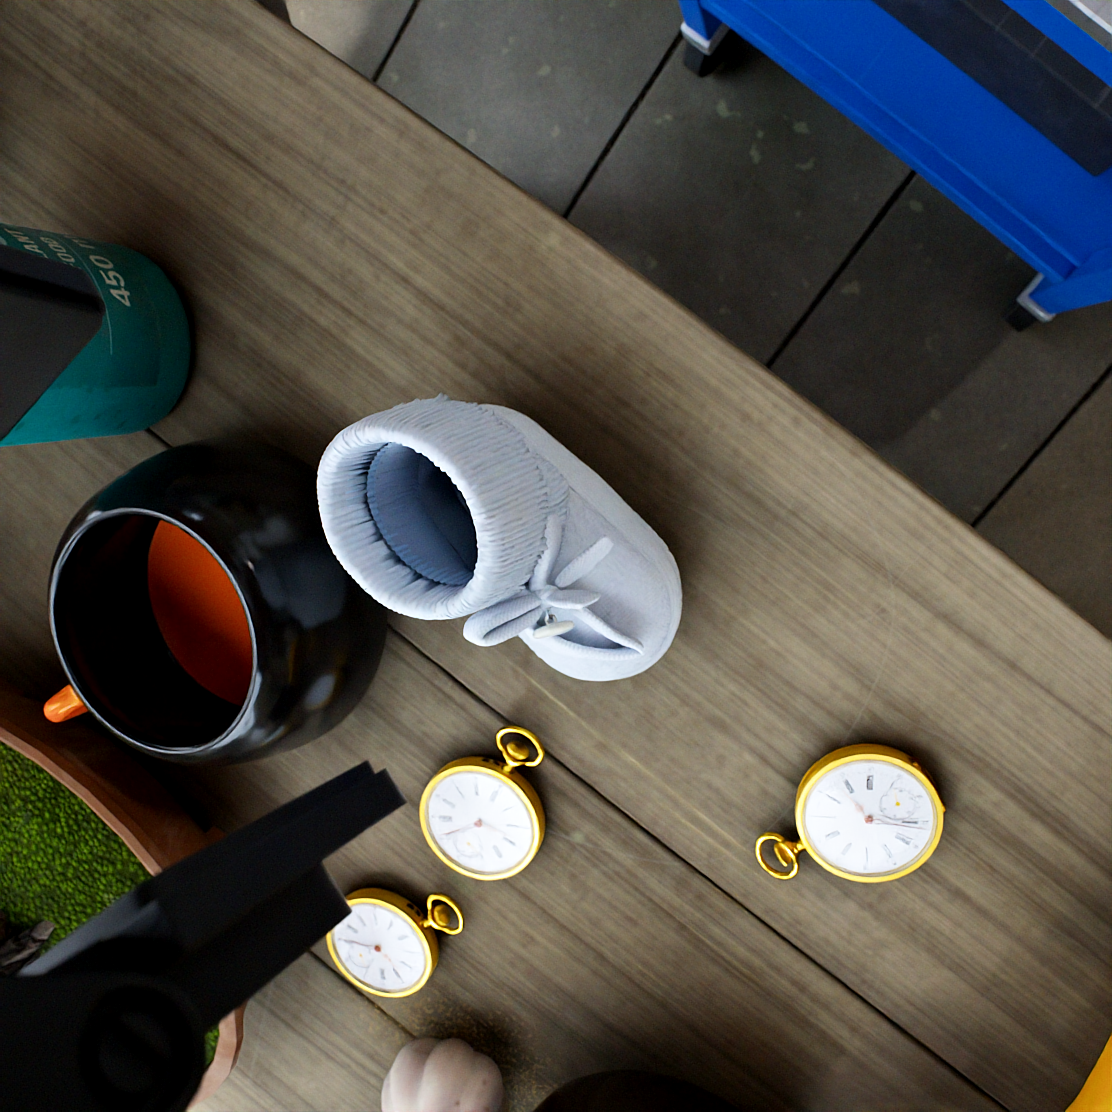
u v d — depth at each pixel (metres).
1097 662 0.250
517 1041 0.340
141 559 0.312
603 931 0.316
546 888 0.318
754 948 0.302
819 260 0.914
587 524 0.234
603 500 0.243
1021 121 0.651
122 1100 0.058
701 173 0.923
